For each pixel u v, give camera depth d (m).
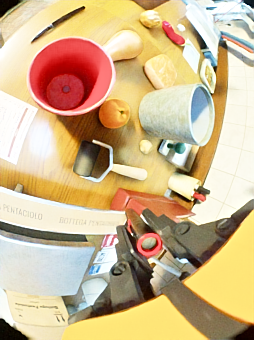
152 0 0.102
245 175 0.287
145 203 0.252
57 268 0.173
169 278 0.350
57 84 0.152
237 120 0.336
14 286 0.098
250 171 0.275
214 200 0.352
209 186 0.381
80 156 0.197
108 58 0.112
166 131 0.211
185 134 0.182
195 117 0.248
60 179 0.214
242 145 0.312
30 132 0.158
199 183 0.372
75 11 0.082
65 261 0.182
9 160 0.144
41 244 0.149
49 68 0.110
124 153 0.281
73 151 0.215
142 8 0.146
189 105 0.150
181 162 0.418
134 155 0.299
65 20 0.092
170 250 0.061
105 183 0.276
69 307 0.317
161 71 0.227
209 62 0.350
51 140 0.185
